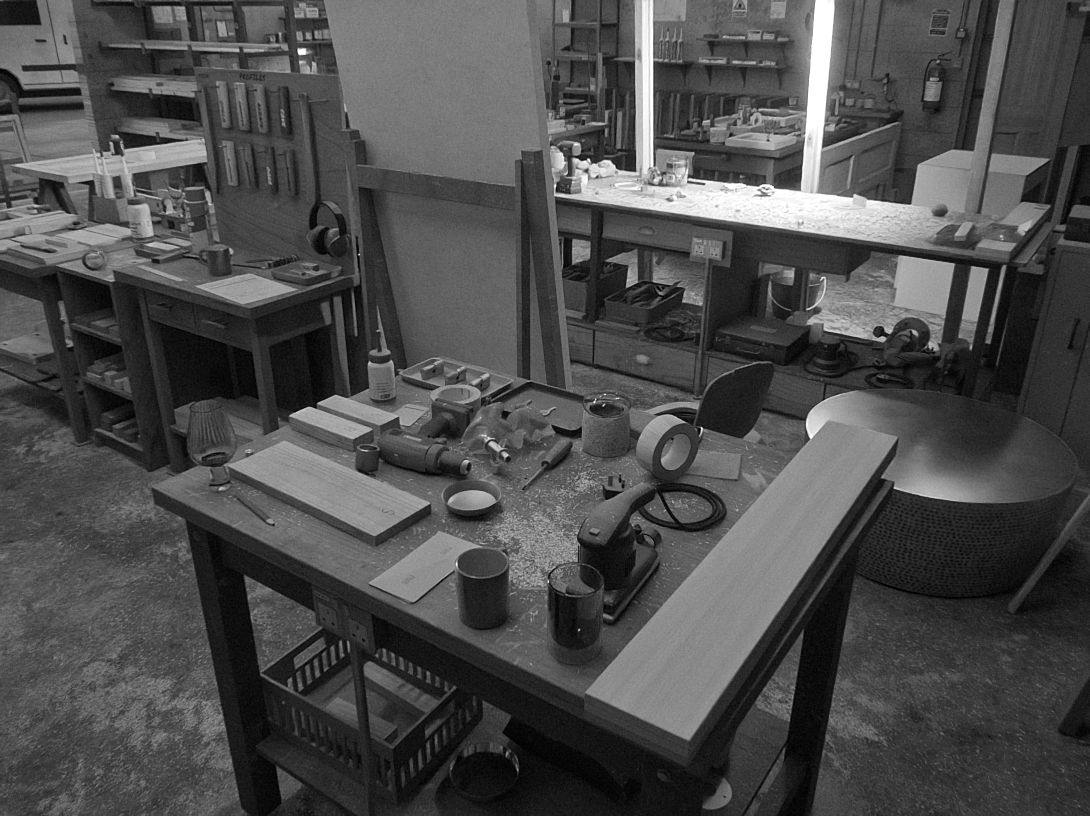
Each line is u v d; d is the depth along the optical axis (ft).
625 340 14.520
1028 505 8.691
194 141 21.571
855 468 5.600
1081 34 18.525
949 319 14.055
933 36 25.888
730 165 19.866
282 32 33.780
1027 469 9.253
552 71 25.699
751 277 14.647
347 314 10.800
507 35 7.825
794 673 8.283
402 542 5.078
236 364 12.051
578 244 22.915
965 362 12.392
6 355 13.664
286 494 5.433
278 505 5.444
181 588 9.446
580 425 6.322
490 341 9.947
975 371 11.578
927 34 25.960
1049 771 7.214
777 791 6.219
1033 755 7.370
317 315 10.291
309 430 6.295
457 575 4.312
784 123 22.785
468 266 9.552
